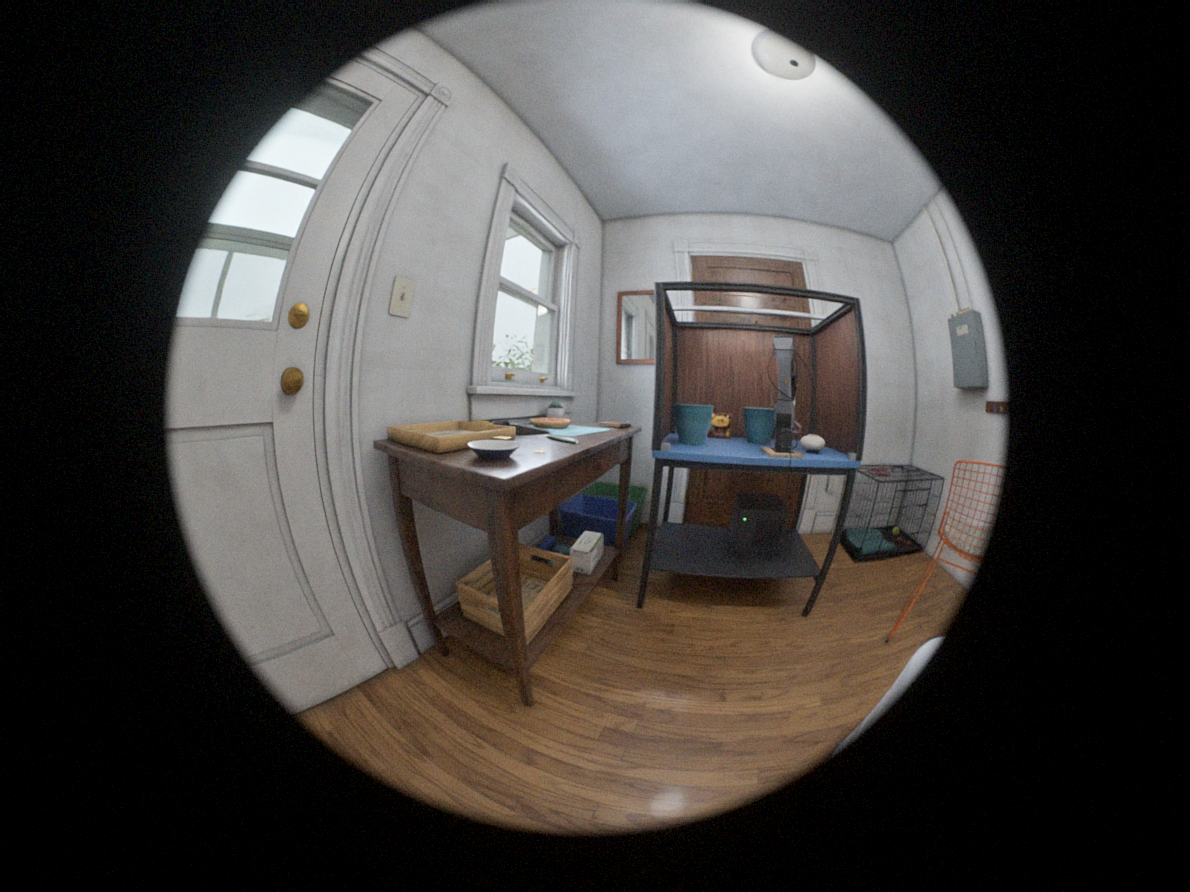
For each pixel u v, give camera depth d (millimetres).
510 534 470
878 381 1270
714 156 1086
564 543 1330
